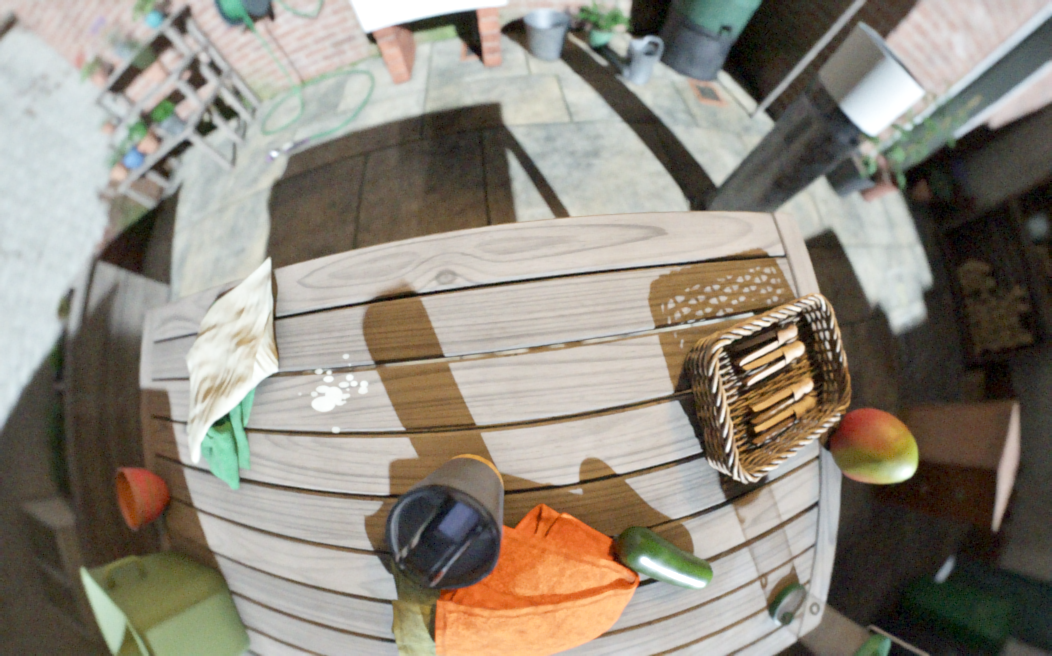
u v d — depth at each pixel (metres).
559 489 0.279
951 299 1.089
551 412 0.295
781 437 0.265
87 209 0.607
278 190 1.209
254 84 1.258
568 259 0.330
